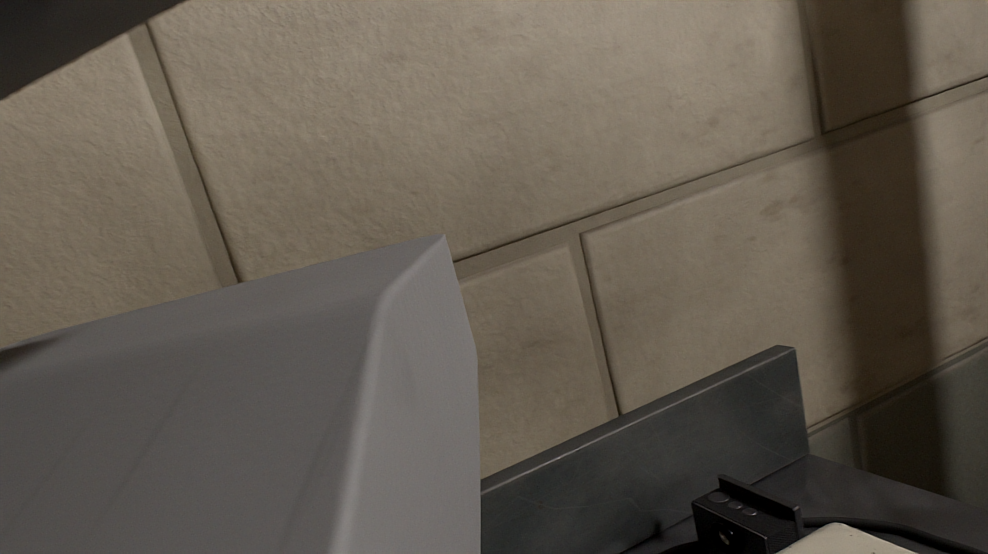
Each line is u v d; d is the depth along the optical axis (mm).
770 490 486
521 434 448
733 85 464
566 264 440
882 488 452
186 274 360
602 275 449
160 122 347
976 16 532
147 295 355
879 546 320
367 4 371
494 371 434
